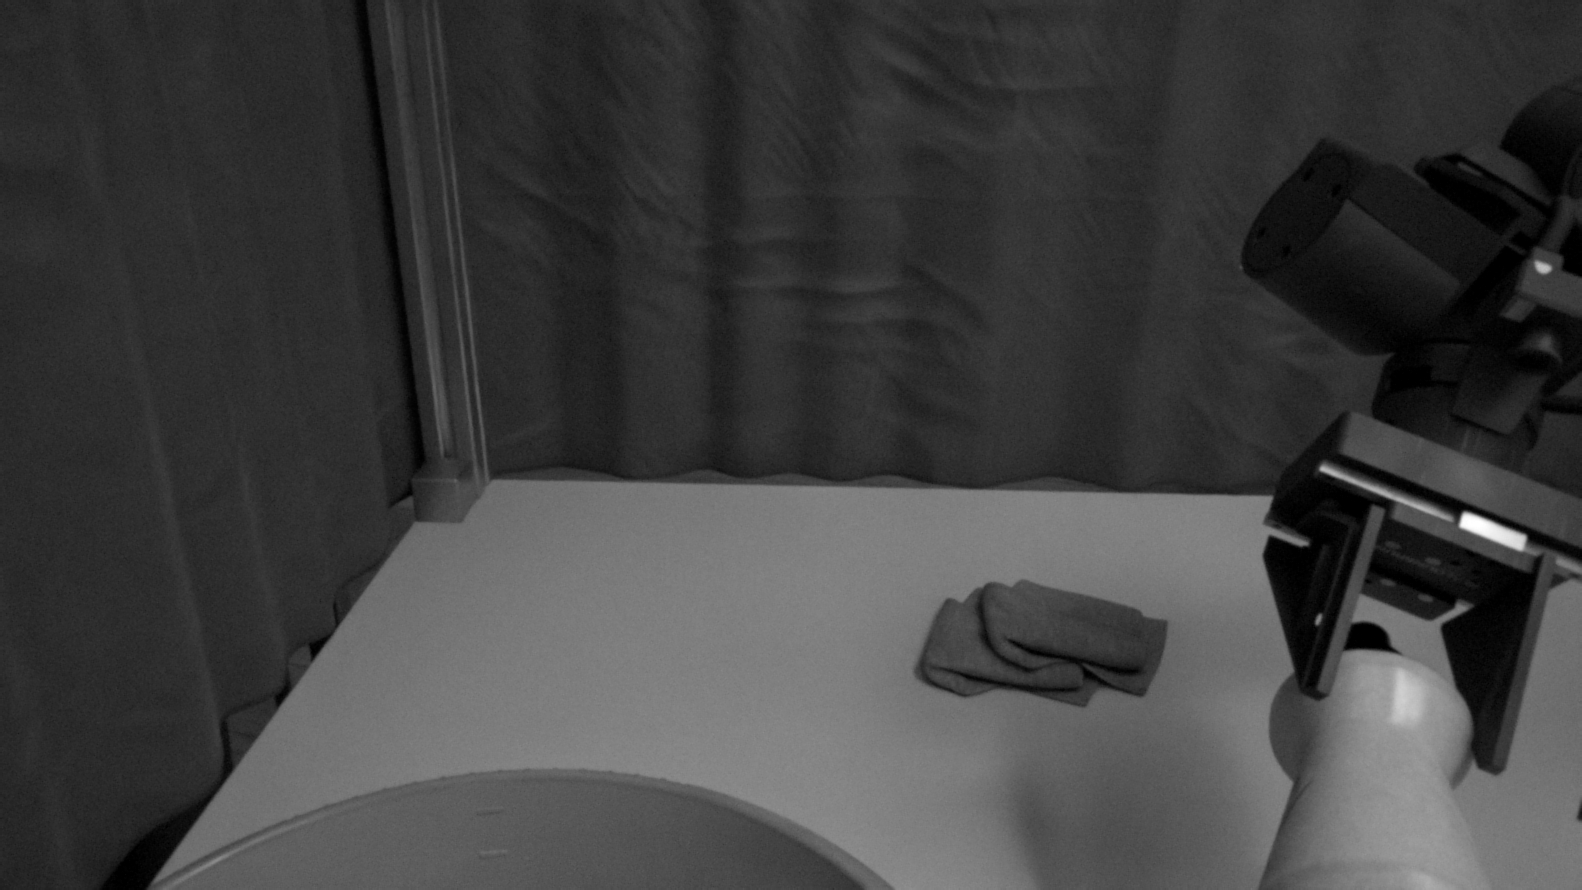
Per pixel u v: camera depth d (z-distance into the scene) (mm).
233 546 733
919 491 1028
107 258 598
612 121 946
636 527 976
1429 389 506
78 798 614
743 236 975
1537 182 505
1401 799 402
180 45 675
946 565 918
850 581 898
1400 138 914
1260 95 911
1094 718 750
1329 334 528
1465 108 913
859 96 927
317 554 822
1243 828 663
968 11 900
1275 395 1004
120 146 632
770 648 822
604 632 841
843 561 925
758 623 849
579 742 734
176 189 663
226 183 716
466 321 990
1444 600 509
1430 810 400
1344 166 502
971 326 983
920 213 965
